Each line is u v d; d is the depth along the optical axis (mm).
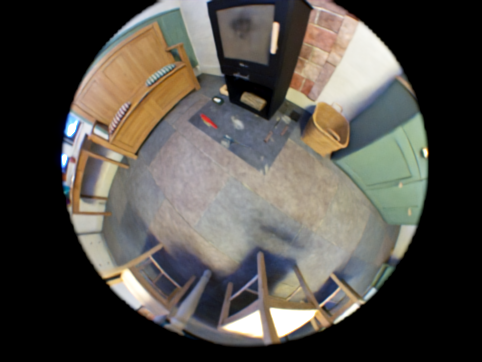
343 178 704
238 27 232
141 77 564
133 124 643
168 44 520
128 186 759
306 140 770
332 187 691
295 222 638
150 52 421
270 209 680
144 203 704
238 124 888
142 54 362
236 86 860
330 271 431
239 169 774
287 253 565
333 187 690
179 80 808
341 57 266
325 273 435
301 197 691
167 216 674
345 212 610
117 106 501
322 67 445
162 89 716
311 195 689
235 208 693
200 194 729
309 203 672
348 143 561
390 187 274
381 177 340
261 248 594
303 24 171
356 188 660
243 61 444
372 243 403
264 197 707
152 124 863
